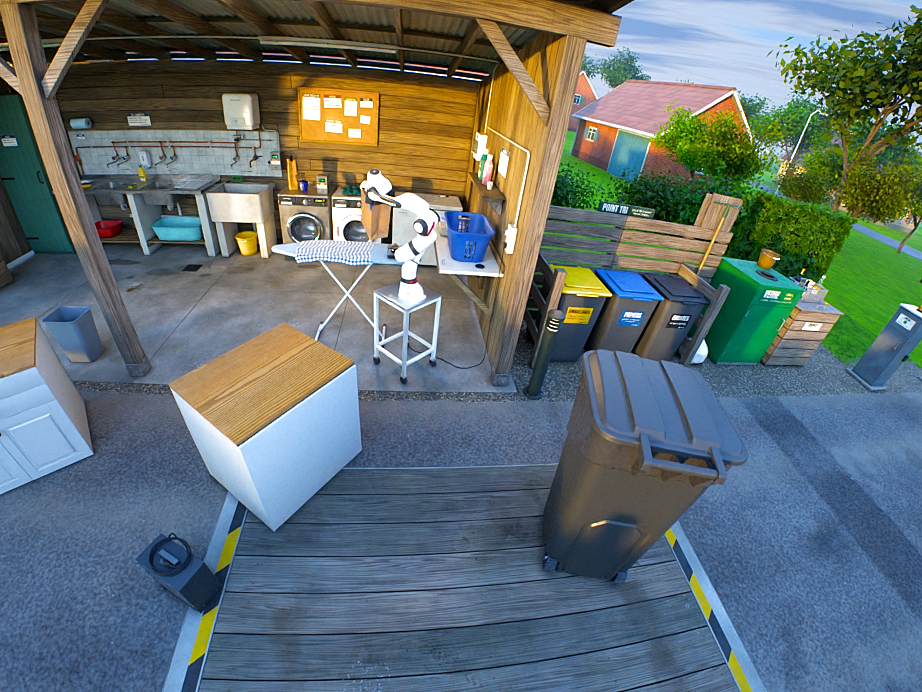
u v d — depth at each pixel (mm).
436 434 2784
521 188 2648
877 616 1864
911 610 1884
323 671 1512
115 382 2693
